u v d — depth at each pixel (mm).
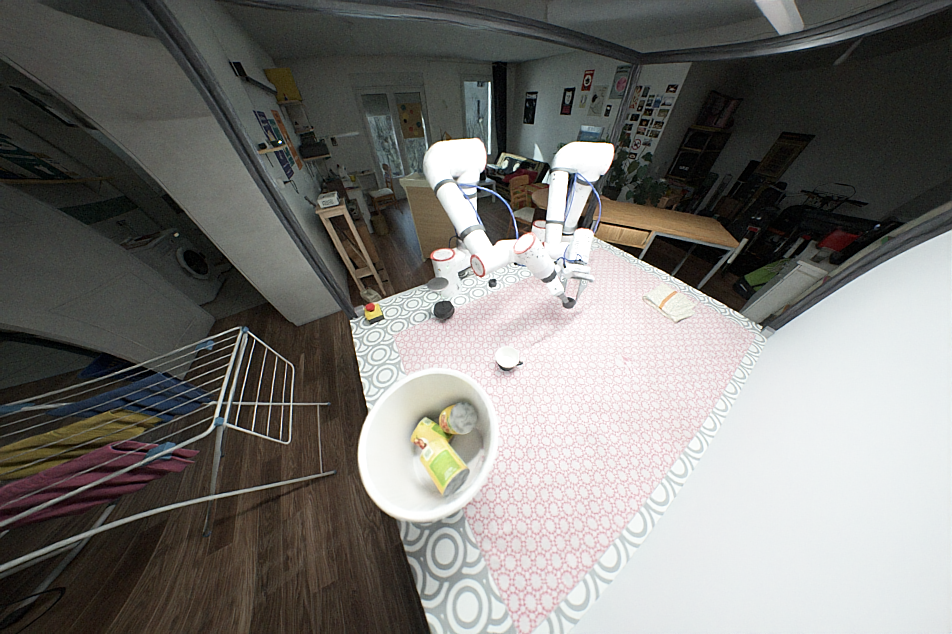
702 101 2667
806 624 176
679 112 2587
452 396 560
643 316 949
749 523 289
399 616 805
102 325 1183
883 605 163
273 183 527
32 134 1668
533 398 690
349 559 934
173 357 1558
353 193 3061
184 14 864
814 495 251
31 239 1068
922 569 166
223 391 646
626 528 457
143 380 660
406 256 2984
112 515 977
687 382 717
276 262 1610
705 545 315
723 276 2661
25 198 1103
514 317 948
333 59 2855
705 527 346
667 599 280
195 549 898
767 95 2723
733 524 308
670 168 3316
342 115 3376
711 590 249
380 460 402
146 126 862
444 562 421
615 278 1155
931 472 200
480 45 2923
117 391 630
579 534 453
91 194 1792
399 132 3994
